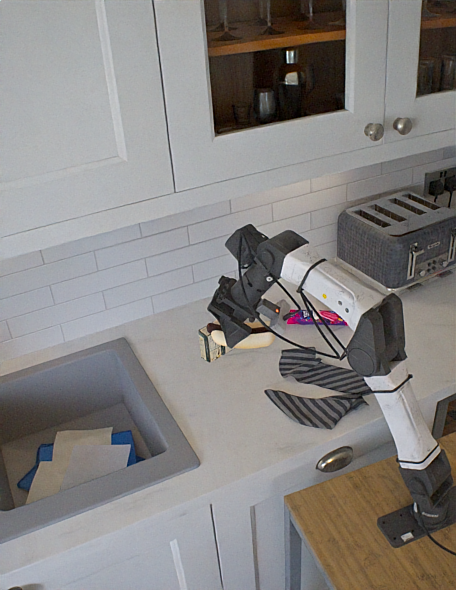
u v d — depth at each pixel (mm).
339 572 1031
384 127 1311
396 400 1013
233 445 1243
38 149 1006
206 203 1203
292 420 1294
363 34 1173
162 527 1160
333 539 1091
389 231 1616
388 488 1183
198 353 1519
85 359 1523
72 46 951
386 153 1352
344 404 1298
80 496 1137
